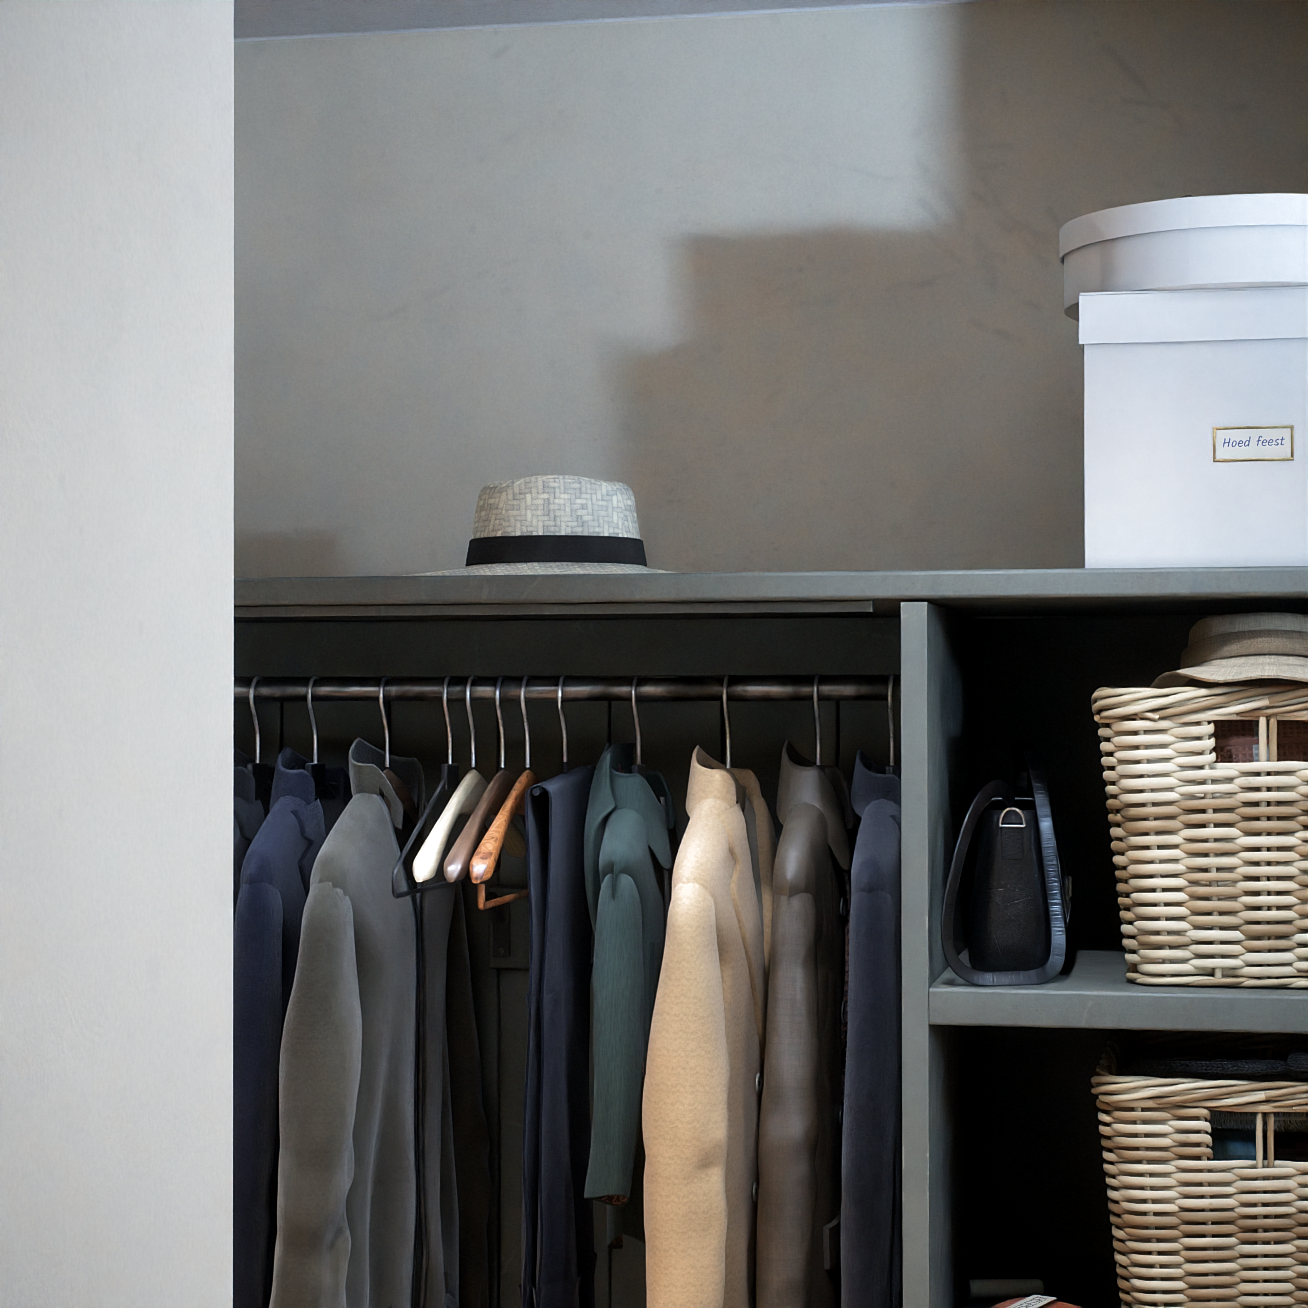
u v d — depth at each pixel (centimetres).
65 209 105.0
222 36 122.0
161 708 114.4
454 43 329.5
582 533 277.4
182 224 117.1
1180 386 256.5
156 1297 113.6
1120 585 253.1
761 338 321.2
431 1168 300.5
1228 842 255.2
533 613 266.9
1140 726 254.8
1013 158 315.4
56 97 104.2
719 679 291.1
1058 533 313.7
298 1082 274.4
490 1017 324.9
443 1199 310.0
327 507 332.0
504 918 322.8
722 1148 268.2
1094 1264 307.9
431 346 329.6
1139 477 257.1
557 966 287.3
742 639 318.9
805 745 317.6
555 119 326.8
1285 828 253.2
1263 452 254.8
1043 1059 311.8
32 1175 101.6
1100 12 313.6
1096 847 310.9
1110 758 257.7
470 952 325.6
